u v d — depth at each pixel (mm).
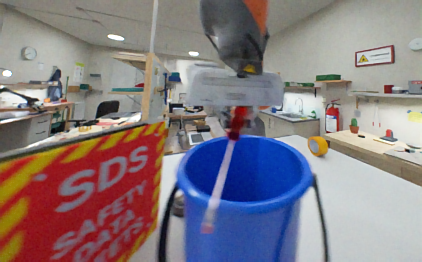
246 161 416
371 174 696
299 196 196
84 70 4379
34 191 191
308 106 2212
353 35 1693
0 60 2342
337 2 1900
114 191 287
